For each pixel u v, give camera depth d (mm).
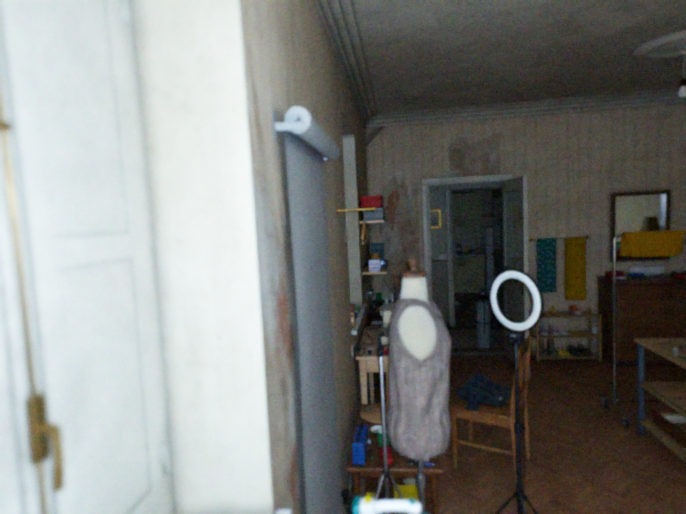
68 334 950
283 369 1526
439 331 1753
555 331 5575
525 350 3248
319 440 1970
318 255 2075
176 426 1366
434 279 7458
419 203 5846
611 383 4846
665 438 3470
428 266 5892
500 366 5496
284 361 1542
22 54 859
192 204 1297
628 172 5551
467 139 5710
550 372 5231
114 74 1132
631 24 3306
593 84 4866
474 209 9834
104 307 1064
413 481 2963
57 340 912
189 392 1352
